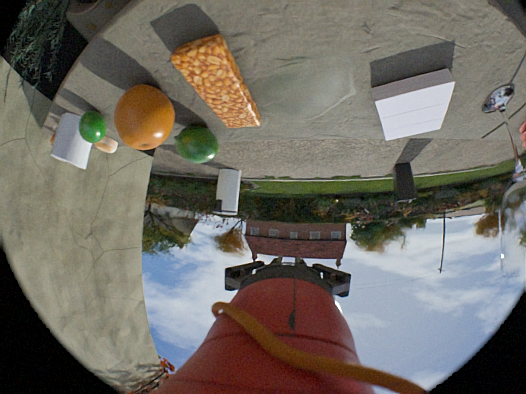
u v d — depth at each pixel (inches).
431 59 3.52
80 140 7.82
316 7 3.08
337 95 6.25
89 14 11.86
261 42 4.24
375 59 4.27
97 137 7.11
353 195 206.55
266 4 3.11
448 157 62.07
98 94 5.77
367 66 4.61
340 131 9.12
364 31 3.46
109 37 3.10
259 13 3.36
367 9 2.82
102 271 19.21
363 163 77.18
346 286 4.78
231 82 5.04
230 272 5.45
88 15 11.91
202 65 4.30
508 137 5.39
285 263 4.28
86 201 20.77
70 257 12.41
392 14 2.72
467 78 3.42
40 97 9.19
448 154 58.01
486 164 72.16
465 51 2.53
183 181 153.52
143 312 24.75
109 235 24.85
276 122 8.67
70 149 6.87
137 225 34.24
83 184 20.65
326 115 7.71
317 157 71.64
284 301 2.18
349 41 3.88
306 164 82.87
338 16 3.21
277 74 5.47
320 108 7.21
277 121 8.57
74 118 7.20
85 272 14.54
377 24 3.14
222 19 3.48
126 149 33.51
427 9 2.12
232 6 3.14
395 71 4.51
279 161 80.26
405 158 67.08
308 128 9.07
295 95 6.51
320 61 4.75
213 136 9.08
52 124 8.43
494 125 5.07
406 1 2.22
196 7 3.04
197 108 7.63
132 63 4.47
